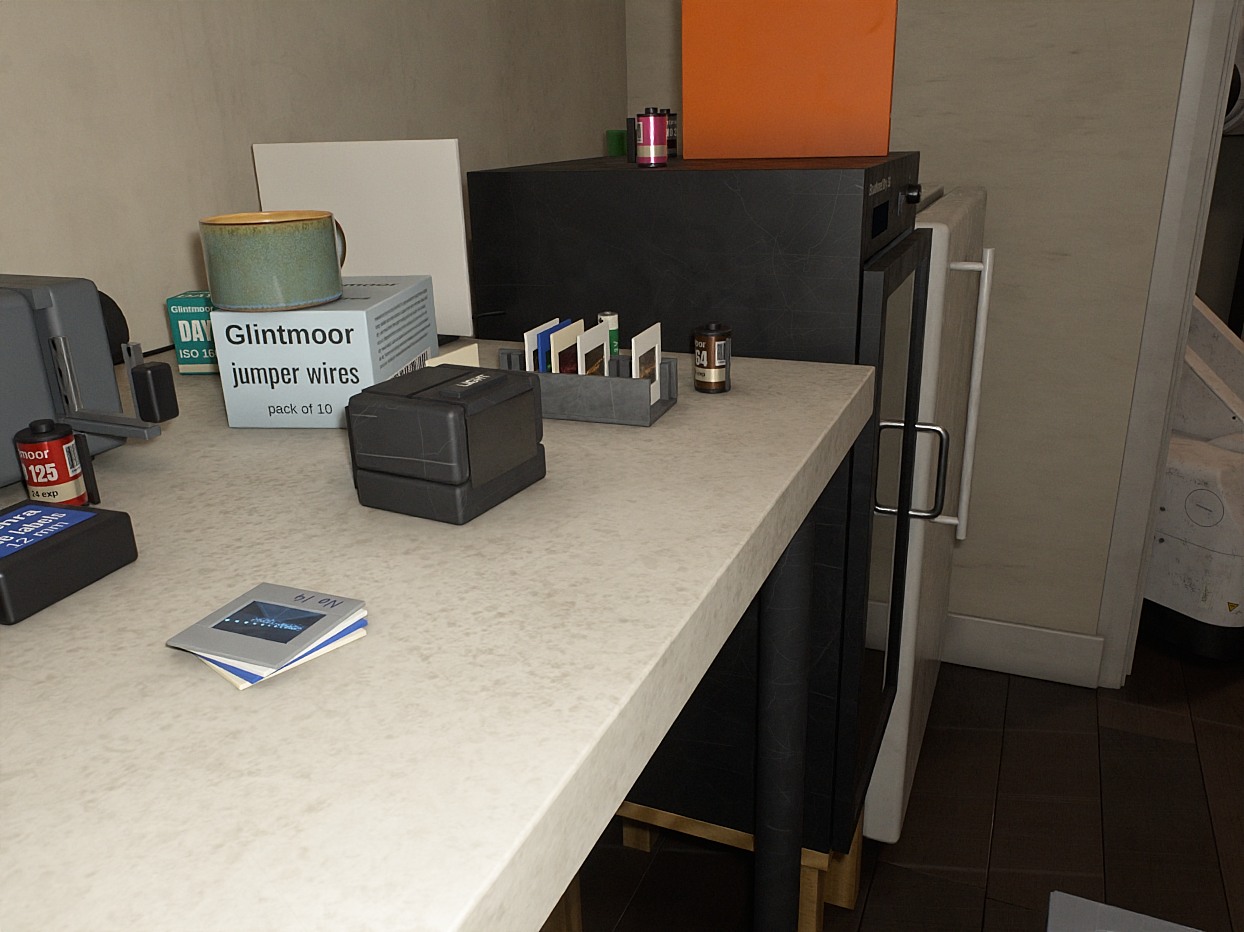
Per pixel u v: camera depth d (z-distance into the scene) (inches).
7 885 9.80
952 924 47.87
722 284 30.75
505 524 18.19
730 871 51.67
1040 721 63.40
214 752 11.79
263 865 9.95
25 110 28.54
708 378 26.15
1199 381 69.90
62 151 29.73
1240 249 128.61
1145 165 56.16
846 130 34.64
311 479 20.84
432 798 10.86
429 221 31.91
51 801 11.01
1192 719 63.14
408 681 13.16
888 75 33.64
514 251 33.34
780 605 29.35
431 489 18.13
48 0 28.81
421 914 9.27
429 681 13.14
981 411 64.28
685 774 37.64
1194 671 68.42
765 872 32.91
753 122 35.54
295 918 9.27
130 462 22.28
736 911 49.06
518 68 53.52
